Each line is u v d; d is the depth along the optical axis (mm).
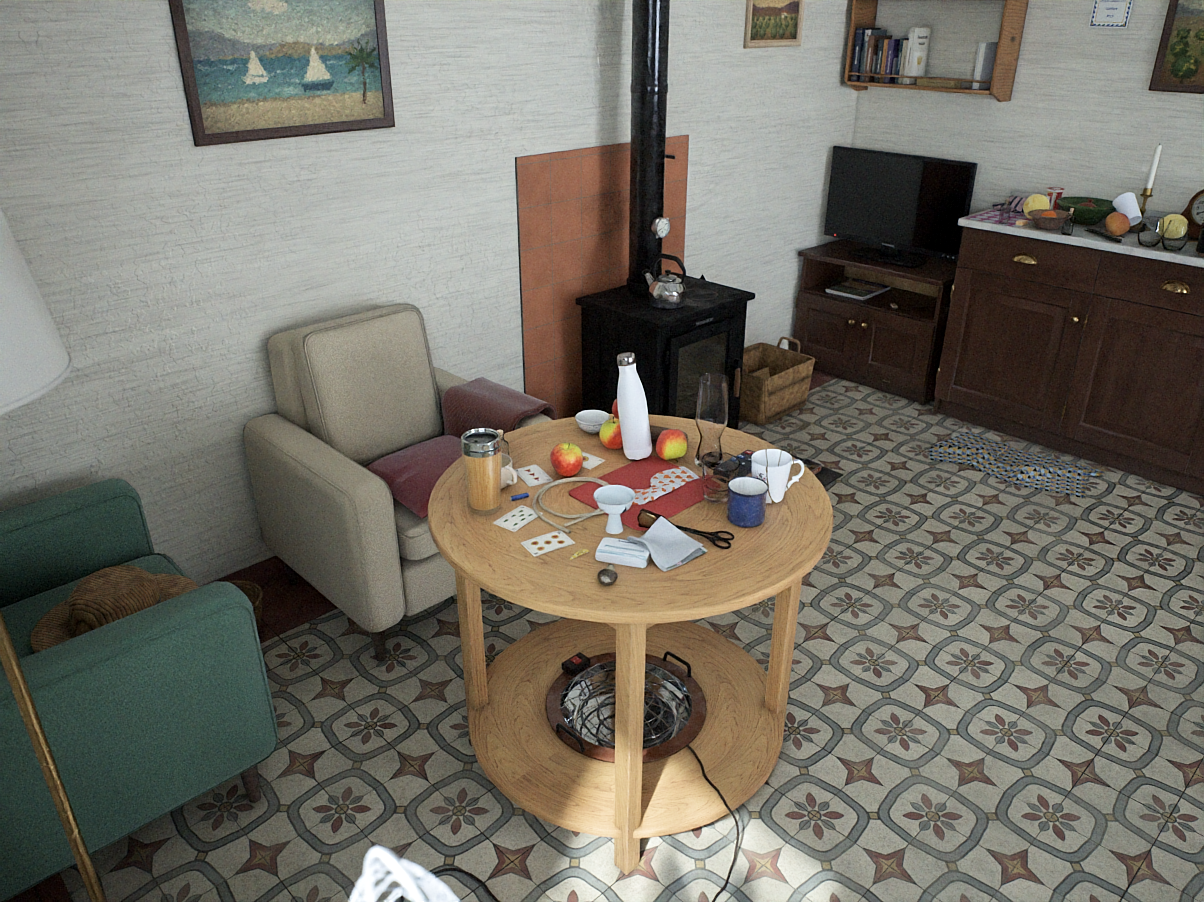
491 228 3214
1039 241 3678
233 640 1937
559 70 3200
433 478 2569
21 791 1711
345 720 2439
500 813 2161
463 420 2866
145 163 2362
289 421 2769
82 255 2327
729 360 3549
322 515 2477
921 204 4216
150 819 1940
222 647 1922
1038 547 3229
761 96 4017
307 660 2662
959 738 2385
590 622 2627
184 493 2728
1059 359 3766
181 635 1854
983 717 2456
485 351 3376
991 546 3235
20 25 2080
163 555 2418
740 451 2244
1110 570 3098
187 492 2733
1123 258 3473
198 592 1939
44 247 2260
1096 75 3748
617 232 3643
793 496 2039
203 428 2705
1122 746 2358
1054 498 3552
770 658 2244
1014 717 2455
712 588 1717
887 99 4428
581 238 3516
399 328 2794
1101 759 2317
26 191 2195
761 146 4129
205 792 2027
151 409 2578
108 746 1808
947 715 2463
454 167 3026
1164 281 3395
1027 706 2494
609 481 2094
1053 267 3670
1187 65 3506
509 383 3511
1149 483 3668
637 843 1993
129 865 2022
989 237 3820
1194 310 3353
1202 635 2776
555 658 2482
